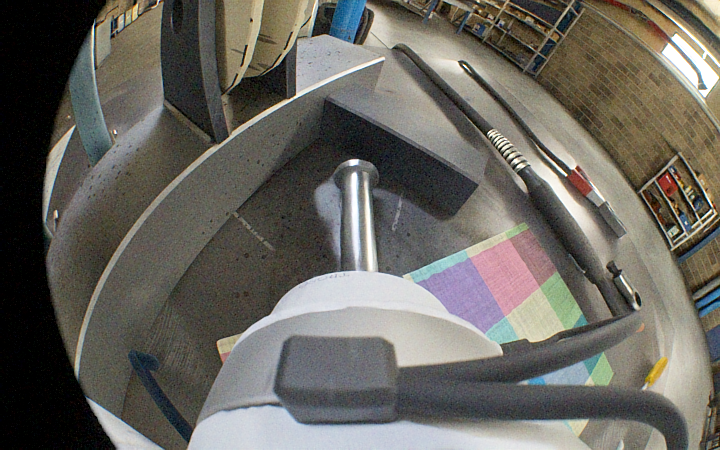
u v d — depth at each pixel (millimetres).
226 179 146
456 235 272
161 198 84
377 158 263
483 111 513
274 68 151
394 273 216
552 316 260
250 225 179
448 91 462
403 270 222
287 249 185
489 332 216
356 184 209
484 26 5928
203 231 139
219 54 91
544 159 507
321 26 1378
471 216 299
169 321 99
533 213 362
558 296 283
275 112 166
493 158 404
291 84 165
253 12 71
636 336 313
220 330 123
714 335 2656
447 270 238
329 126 252
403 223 252
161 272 96
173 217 100
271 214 194
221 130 118
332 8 1285
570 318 270
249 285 153
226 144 128
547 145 573
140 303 72
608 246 429
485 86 636
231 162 143
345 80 243
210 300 130
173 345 91
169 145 99
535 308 256
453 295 225
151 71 183
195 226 127
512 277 268
